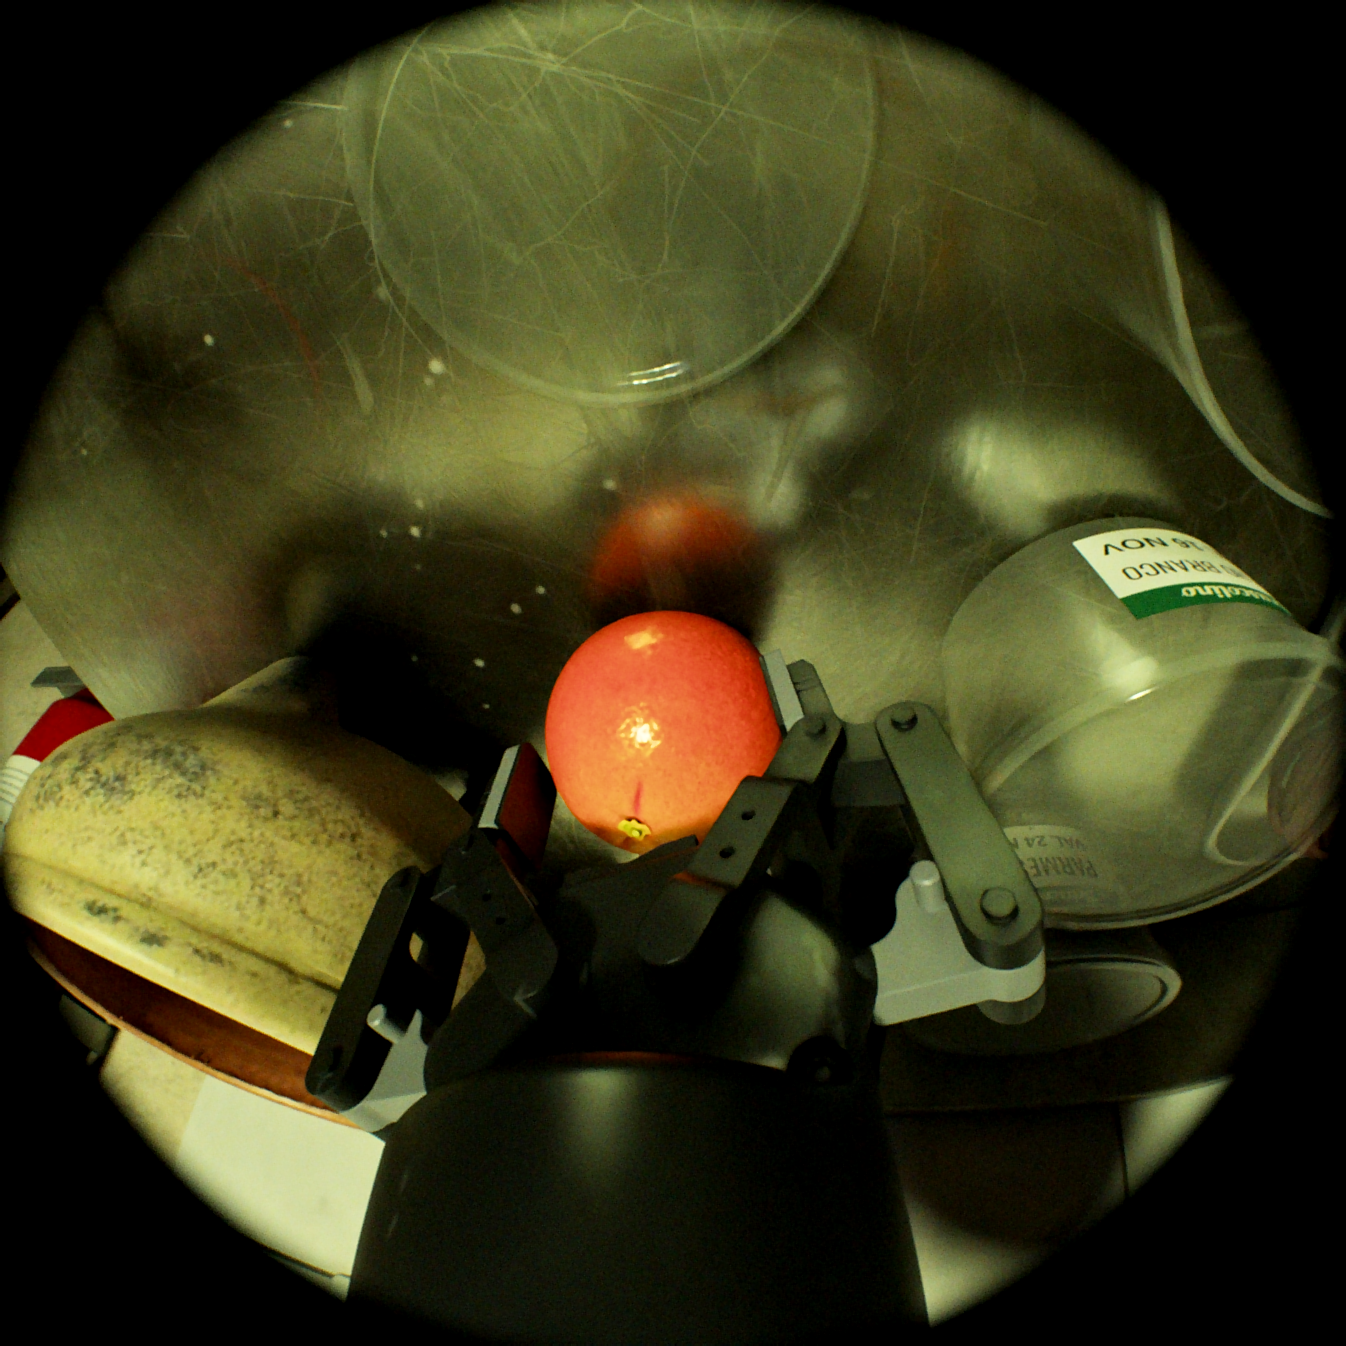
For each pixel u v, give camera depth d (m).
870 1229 0.056
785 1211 0.053
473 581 0.212
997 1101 0.280
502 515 0.193
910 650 0.213
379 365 0.163
